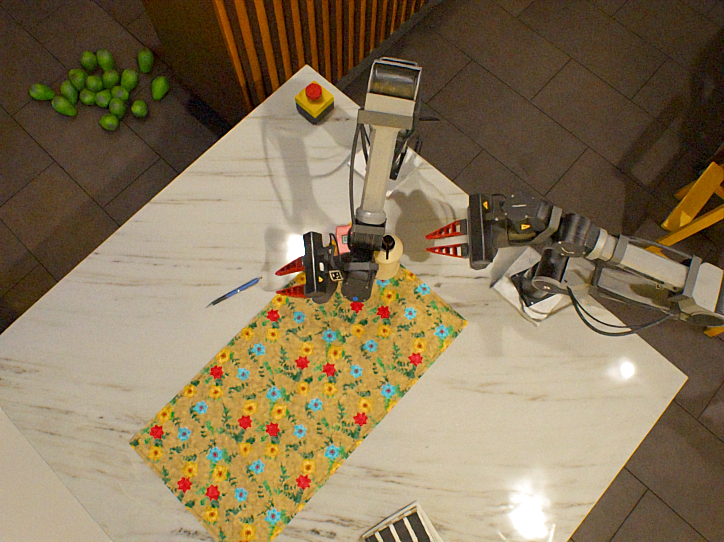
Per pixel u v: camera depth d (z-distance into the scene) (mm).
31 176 2158
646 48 2347
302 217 1304
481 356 1207
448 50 2338
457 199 1318
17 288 2021
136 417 1166
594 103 2262
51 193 2136
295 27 1719
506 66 2315
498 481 1129
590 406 1175
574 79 2297
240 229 1294
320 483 1124
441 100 2263
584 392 1183
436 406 1175
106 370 1195
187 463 1135
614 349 1211
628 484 1822
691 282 917
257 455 1140
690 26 2384
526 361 1203
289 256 1275
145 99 2263
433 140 2208
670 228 1787
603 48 2345
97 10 2401
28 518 920
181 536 1097
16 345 1211
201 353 1207
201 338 1217
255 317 1228
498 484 1128
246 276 1260
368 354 1204
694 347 1960
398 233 1292
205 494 1117
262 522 1102
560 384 1189
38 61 2320
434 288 1252
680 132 2224
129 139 2207
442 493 1123
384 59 959
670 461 1843
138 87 2280
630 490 1816
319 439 1150
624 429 1160
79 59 2323
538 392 1183
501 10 2403
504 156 2187
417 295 1244
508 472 1135
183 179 1333
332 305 1236
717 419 1885
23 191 2138
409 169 1323
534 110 2251
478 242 977
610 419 1166
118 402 1175
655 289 1018
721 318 919
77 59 2323
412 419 1167
